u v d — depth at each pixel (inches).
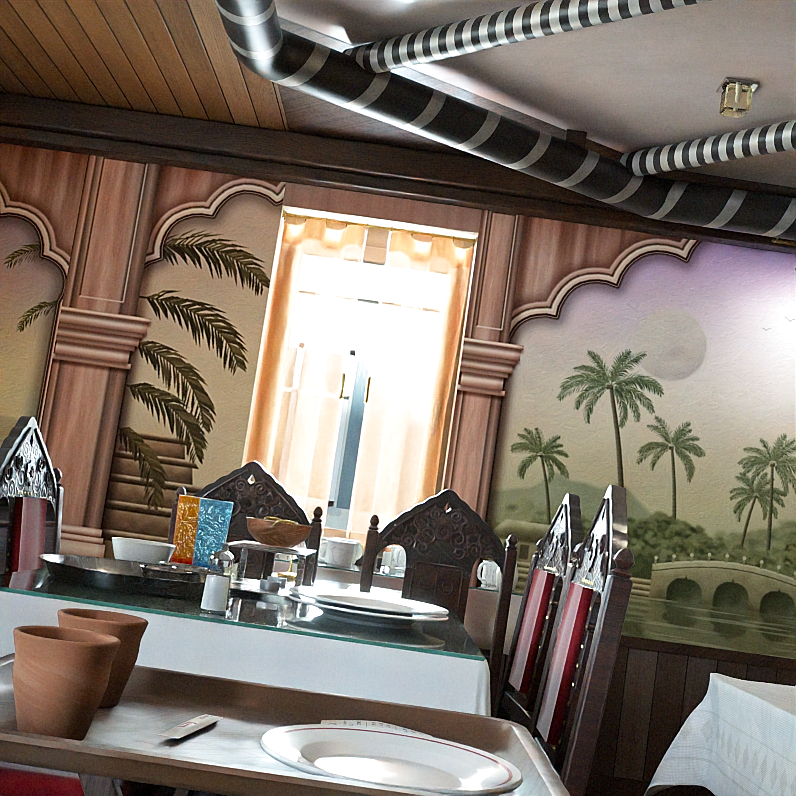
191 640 61.00
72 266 171.20
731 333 171.03
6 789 65.46
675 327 171.05
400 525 128.06
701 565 167.33
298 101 155.99
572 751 64.94
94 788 41.34
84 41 144.85
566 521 94.01
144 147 169.69
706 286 171.76
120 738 32.13
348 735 34.36
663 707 165.05
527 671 92.34
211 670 60.78
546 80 136.80
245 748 33.20
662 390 170.02
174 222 172.05
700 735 64.84
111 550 166.77
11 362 169.57
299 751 31.50
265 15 115.01
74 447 168.32
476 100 146.42
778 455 169.15
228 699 39.70
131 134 168.26
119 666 35.97
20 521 93.33
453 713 40.07
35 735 27.62
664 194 158.09
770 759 54.26
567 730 69.79
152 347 170.01
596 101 141.03
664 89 134.38
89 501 167.50
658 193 157.57
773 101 133.19
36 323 170.23
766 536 167.86
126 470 168.03
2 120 168.47
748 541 167.76
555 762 70.27
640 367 170.36
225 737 34.32
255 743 34.09
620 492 74.18
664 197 158.13
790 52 119.96
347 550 139.05
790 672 165.74
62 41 145.85
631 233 172.52
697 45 121.58
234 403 169.23
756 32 116.61
